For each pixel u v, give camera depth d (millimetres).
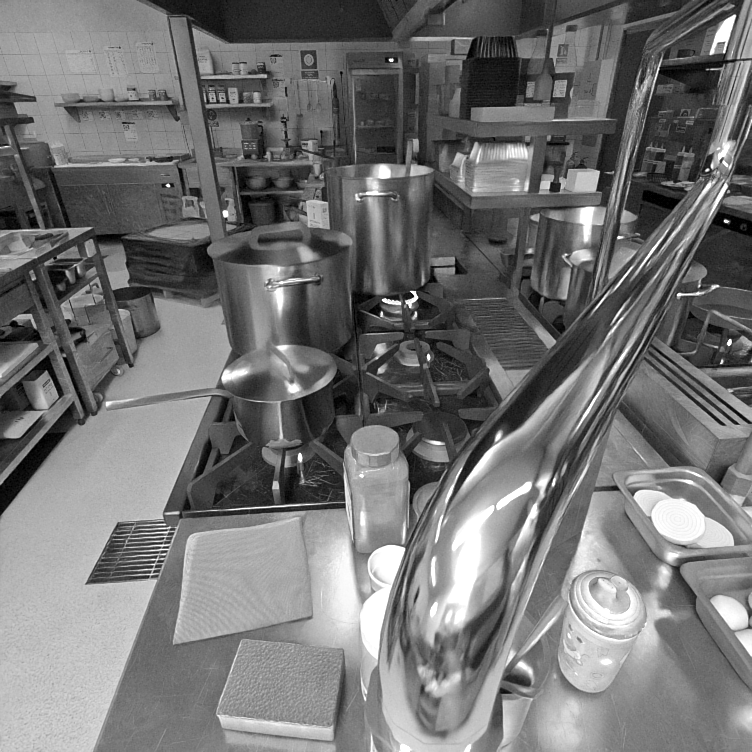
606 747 519
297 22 4223
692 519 700
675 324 1180
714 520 760
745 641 575
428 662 63
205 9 3631
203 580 703
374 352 1414
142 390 2902
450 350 1267
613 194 808
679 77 3913
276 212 6369
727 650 583
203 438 1006
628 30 4986
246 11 4159
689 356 1276
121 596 1698
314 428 912
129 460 2337
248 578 706
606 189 4283
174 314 3929
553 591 683
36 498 2123
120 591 1716
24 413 2253
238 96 5707
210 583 699
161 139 5874
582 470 77
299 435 898
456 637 62
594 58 5629
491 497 67
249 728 528
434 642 63
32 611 1652
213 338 3520
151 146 5904
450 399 1188
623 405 1098
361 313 1489
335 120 5845
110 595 1702
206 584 698
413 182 1434
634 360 105
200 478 841
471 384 1104
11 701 1402
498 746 73
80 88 5557
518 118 1438
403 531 738
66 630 1590
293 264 1063
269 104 5525
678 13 457
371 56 5046
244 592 686
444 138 3976
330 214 1559
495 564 63
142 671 596
